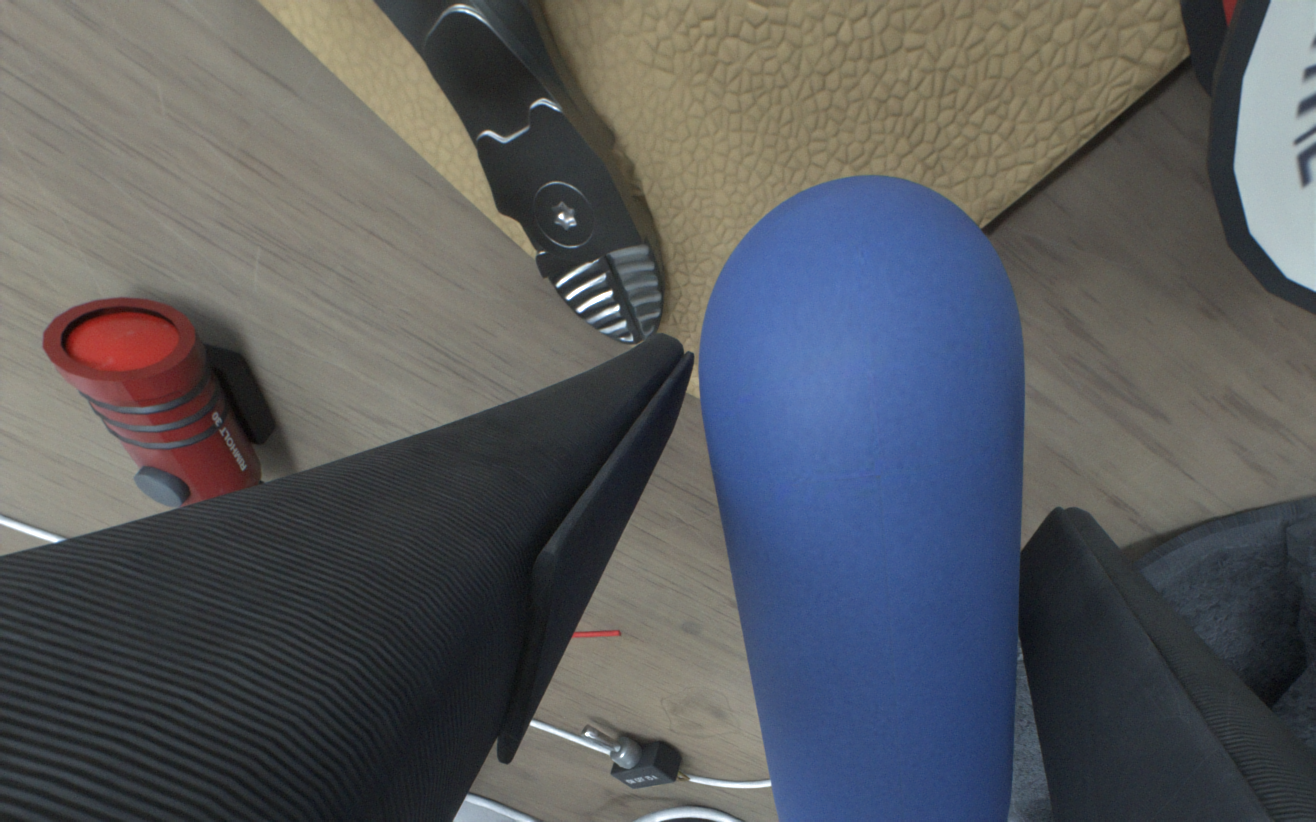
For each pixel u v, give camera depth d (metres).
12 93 0.146
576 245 0.131
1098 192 0.120
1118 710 0.052
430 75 0.124
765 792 0.349
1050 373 0.147
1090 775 0.053
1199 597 0.175
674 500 0.199
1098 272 0.130
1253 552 0.166
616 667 0.281
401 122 0.131
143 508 0.257
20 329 0.198
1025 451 0.163
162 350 0.165
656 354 0.062
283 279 0.166
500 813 0.445
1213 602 0.176
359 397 0.191
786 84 0.114
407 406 0.190
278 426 0.207
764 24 0.109
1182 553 0.168
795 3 0.106
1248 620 0.181
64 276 0.180
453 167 0.135
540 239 0.131
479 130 0.118
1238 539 0.164
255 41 0.128
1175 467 0.159
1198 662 0.051
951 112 0.113
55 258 0.176
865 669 0.051
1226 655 0.187
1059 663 0.062
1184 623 0.057
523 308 0.159
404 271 0.158
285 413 0.202
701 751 0.326
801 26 0.108
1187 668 0.051
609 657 0.275
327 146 0.140
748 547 0.051
